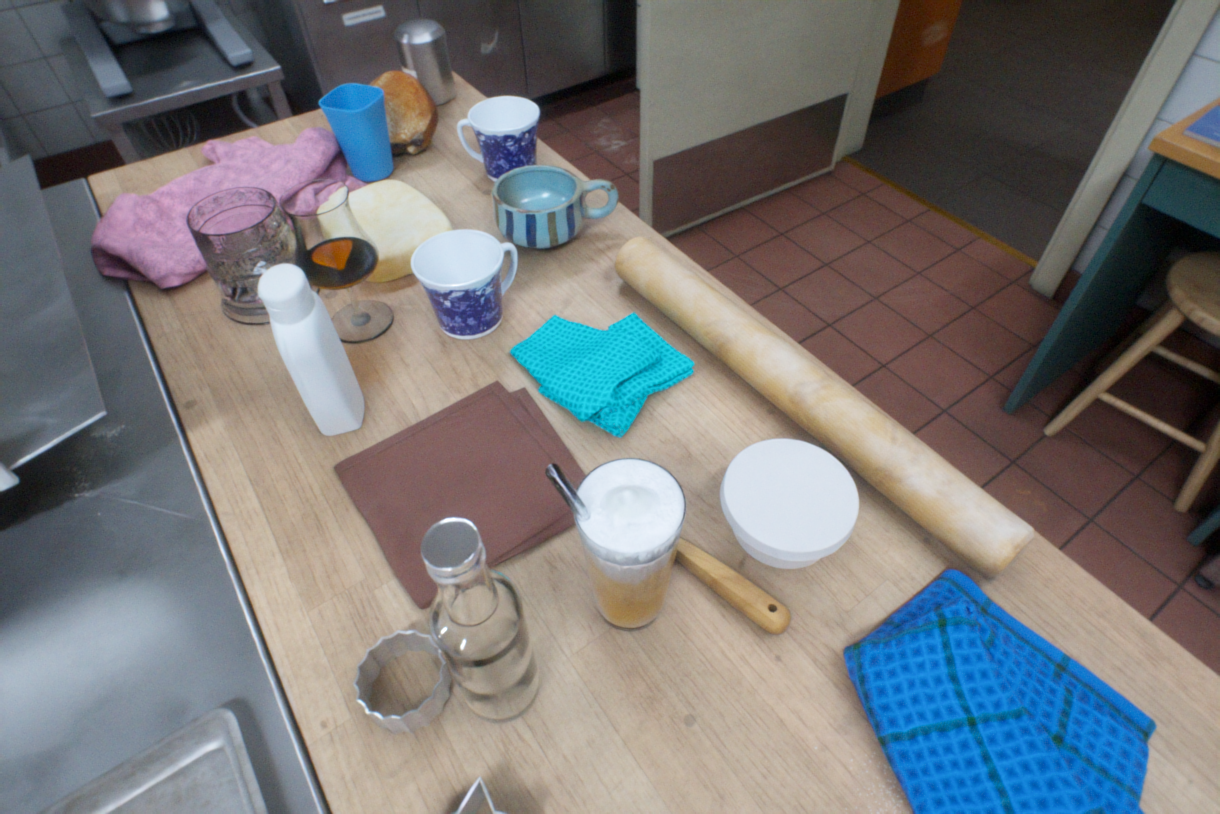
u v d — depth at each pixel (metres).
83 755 0.446
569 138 2.754
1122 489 1.656
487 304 0.673
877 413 0.572
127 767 0.424
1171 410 1.816
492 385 0.653
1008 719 0.419
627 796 0.430
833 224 2.366
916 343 1.985
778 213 2.410
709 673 0.479
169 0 1.966
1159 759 0.443
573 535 0.551
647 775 0.437
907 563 0.534
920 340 1.992
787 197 2.475
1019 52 3.276
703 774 0.438
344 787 0.433
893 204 2.445
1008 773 0.403
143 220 0.787
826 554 0.501
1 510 0.567
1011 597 0.516
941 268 2.207
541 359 0.663
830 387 0.588
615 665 0.483
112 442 0.613
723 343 0.643
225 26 2.188
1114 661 0.484
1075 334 1.702
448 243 0.692
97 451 0.607
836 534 0.501
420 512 0.560
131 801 0.427
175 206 0.820
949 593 0.500
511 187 0.805
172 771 0.438
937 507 0.521
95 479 0.587
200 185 0.820
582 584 0.523
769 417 0.631
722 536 0.550
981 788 0.403
